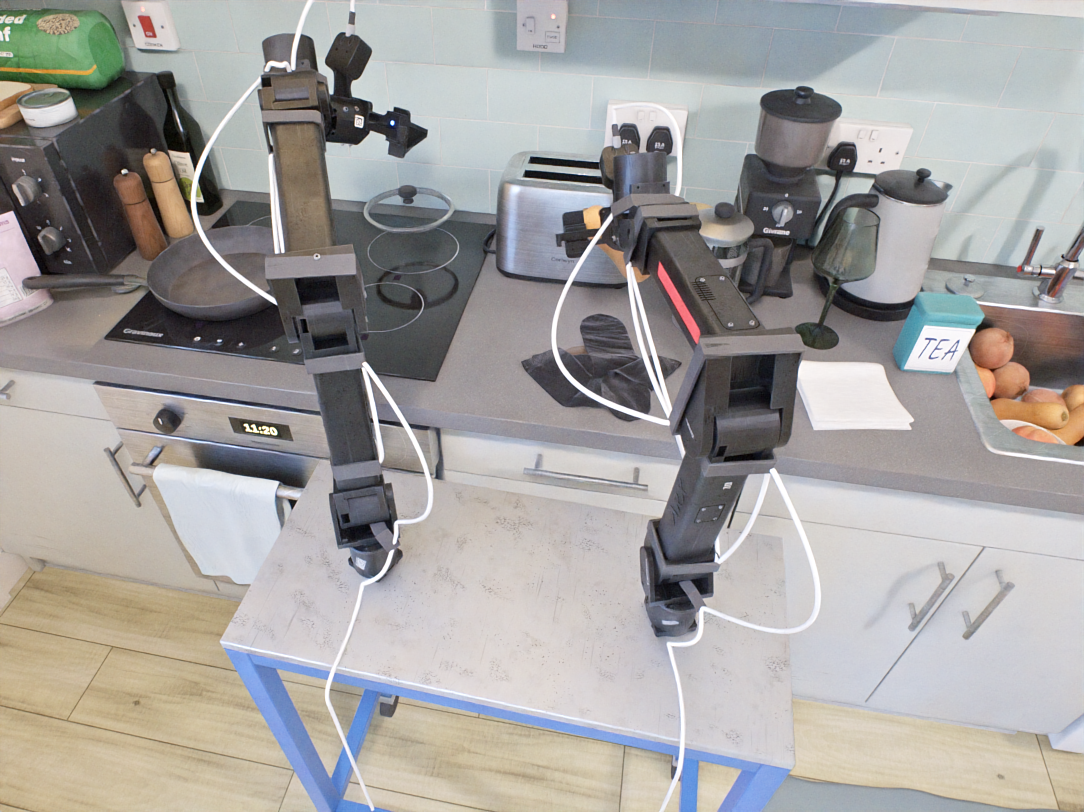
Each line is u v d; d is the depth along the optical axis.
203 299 1.296
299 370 1.172
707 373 0.604
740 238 1.110
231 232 1.400
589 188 1.228
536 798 1.545
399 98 1.409
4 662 1.758
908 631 1.337
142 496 1.505
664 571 0.818
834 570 1.255
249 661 0.916
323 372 0.787
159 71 1.459
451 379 1.157
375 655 0.882
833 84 1.248
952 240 1.398
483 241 1.443
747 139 1.340
